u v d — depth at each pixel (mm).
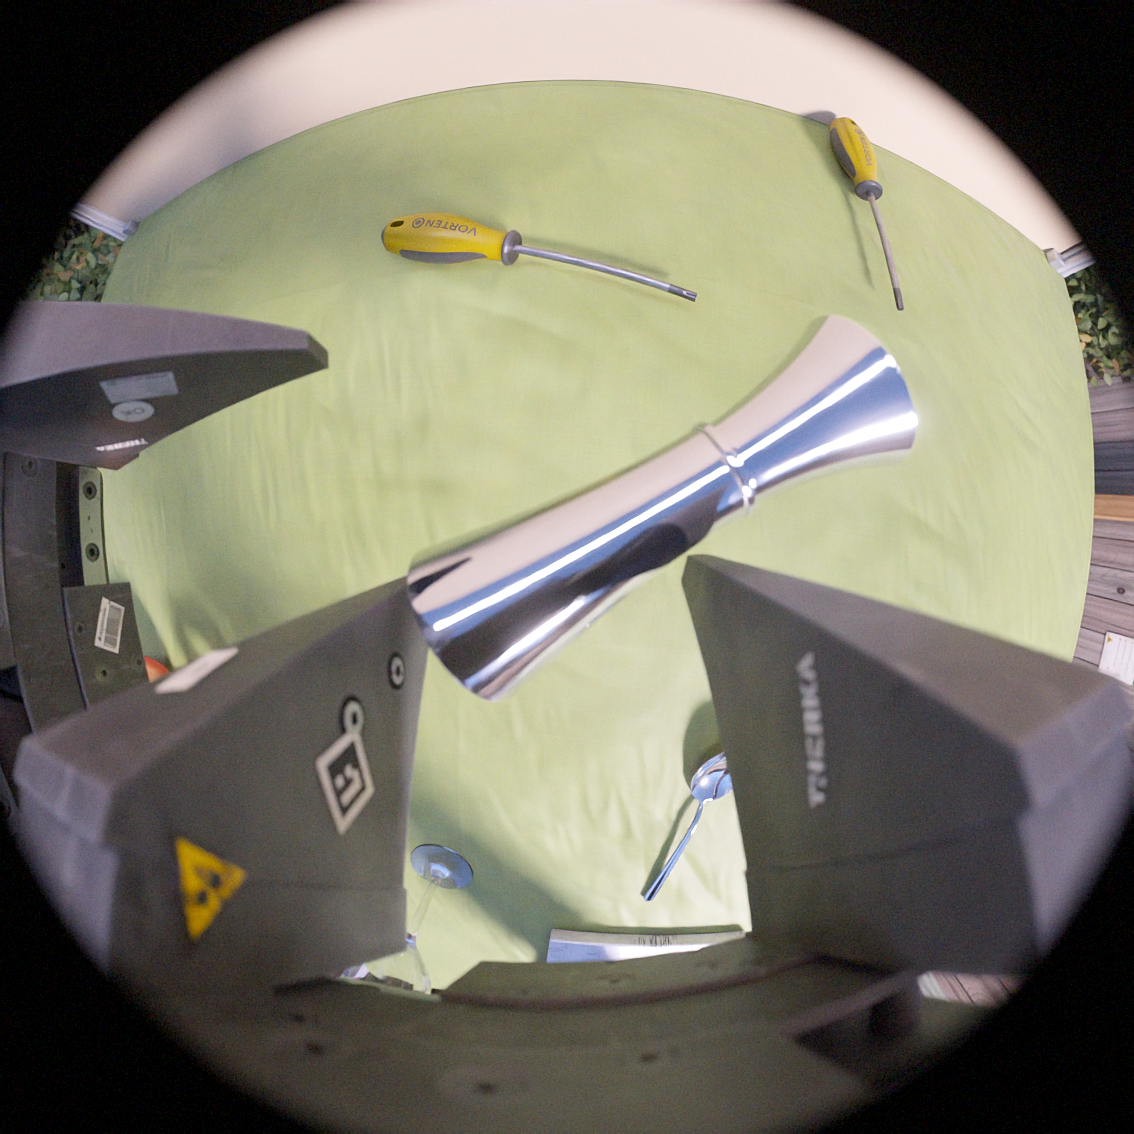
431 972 327
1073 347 181
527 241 228
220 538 272
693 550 248
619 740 267
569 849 283
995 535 226
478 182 222
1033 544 221
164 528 277
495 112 209
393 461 254
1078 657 627
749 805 64
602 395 240
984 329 201
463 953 315
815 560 243
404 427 251
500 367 242
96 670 64
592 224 223
